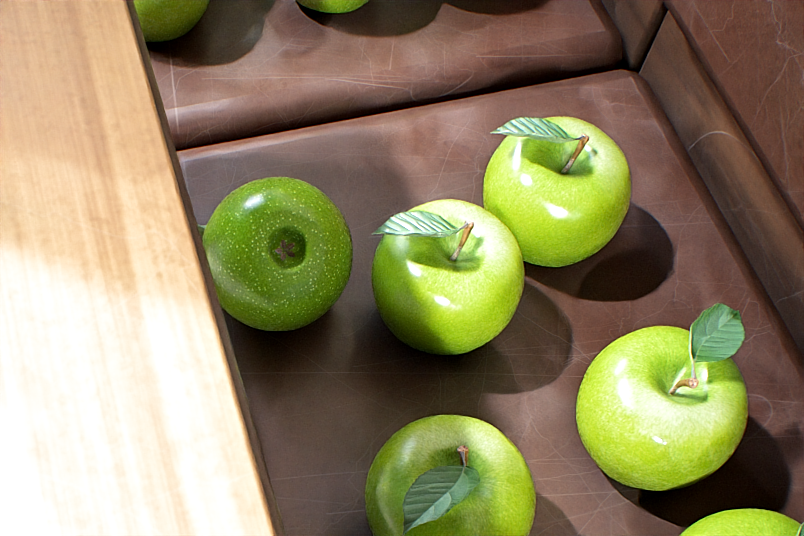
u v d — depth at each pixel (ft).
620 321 1.983
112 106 1.008
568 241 1.888
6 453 0.843
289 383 1.901
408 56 2.268
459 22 2.318
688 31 1.943
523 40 2.300
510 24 2.321
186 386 0.875
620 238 2.070
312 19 2.308
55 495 0.828
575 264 2.038
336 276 1.792
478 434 1.631
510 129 1.859
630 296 2.009
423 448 1.614
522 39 2.301
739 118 1.862
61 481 0.834
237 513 0.826
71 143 0.986
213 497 0.832
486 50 2.283
